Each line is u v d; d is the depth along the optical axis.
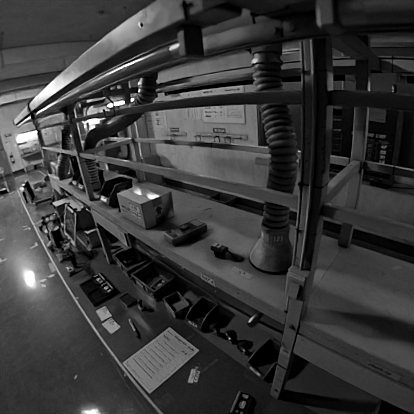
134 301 1.368
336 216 0.427
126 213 1.205
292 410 0.739
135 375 0.947
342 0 0.140
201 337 1.120
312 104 0.366
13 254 3.497
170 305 1.326
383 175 2.388
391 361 0.410
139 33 0.299
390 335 0.468
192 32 0.264
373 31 0.202
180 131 4.812
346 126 2.512
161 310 1.306
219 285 0.786
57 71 6.270
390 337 0.464
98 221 1.540
